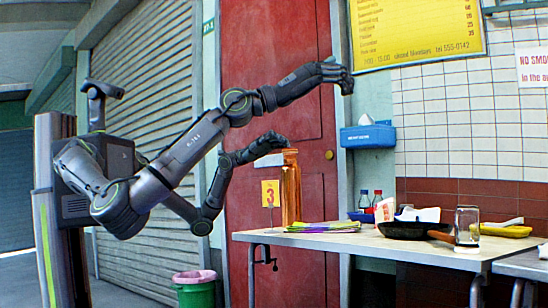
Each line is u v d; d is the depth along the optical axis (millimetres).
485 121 1412
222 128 900
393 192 1793
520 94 1281
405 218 1554
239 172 2480
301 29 1893
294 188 1588
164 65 2944
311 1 1801
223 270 2762
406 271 1828
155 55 3028
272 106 912
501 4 1208
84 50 4139
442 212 1641
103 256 4585
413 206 1609
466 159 1511
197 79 2619
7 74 6012
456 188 1572
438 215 1550
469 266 933
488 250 1046
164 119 3084
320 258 2131
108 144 1320
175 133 2979
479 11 1275
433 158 1615
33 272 5594
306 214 2141
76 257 1527
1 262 7007
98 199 891
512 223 1297
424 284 1773
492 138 1410
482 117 1417
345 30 1746
